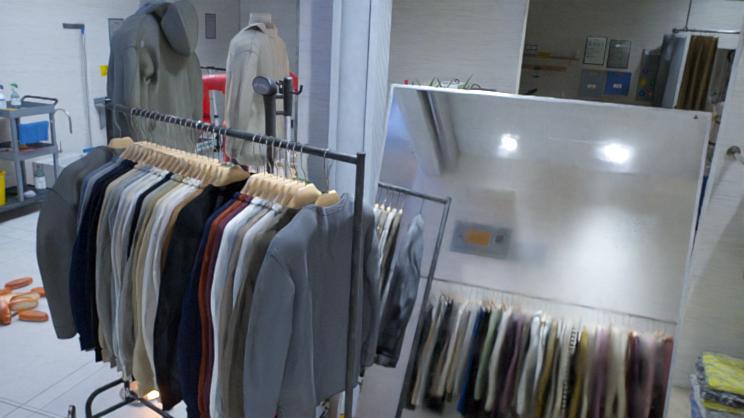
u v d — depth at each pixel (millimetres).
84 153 6534
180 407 2942
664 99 7051
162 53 2549
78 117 6455
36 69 5886
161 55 2549
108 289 2134
